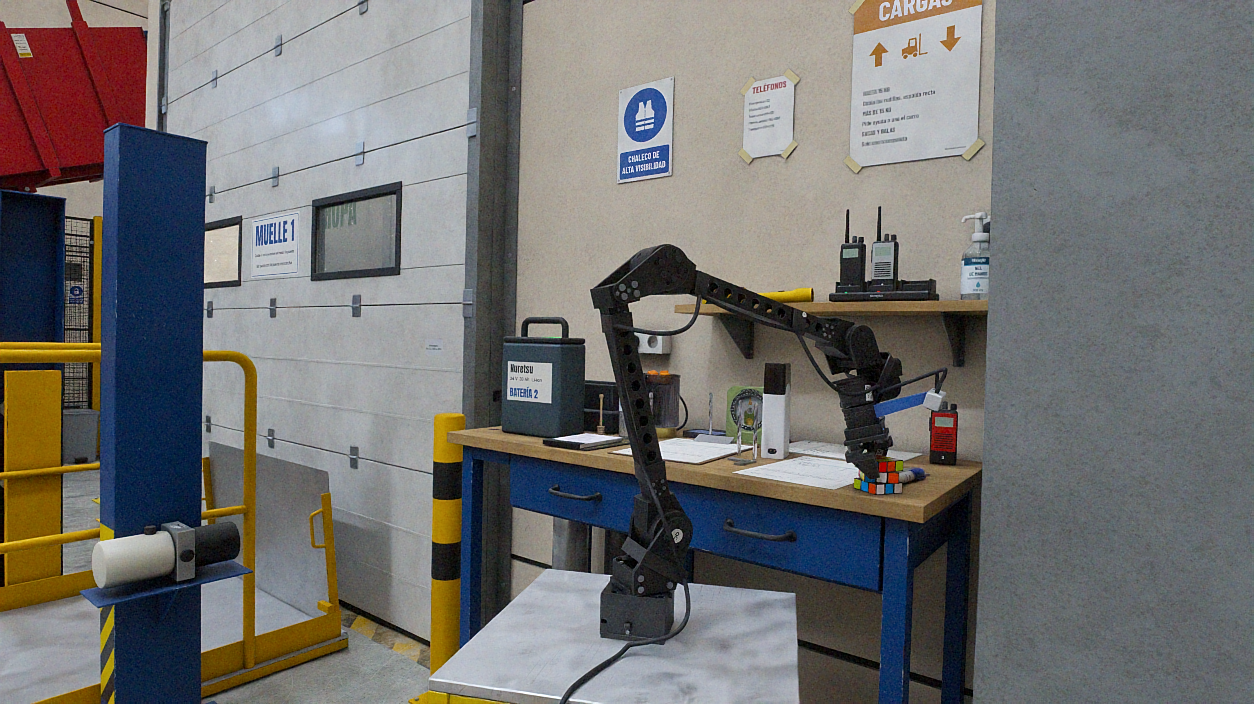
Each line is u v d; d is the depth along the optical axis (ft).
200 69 13.074
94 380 21.166
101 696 6.375
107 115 21.508
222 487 10.593
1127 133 3.409
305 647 8.245
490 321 8.160
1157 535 3.334
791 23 6.054
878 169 5.594
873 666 5.647
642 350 6.845
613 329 3.226
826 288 5.863
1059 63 3.587
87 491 16.504
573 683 2.819
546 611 3.621
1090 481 3.506
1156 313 3.339
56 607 9.171
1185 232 3.269
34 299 9.672
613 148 7.283
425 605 8.726
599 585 4.028
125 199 6.097
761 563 4.257
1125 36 3.410
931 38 5.329
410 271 8.918
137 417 6.224
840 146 5.787
